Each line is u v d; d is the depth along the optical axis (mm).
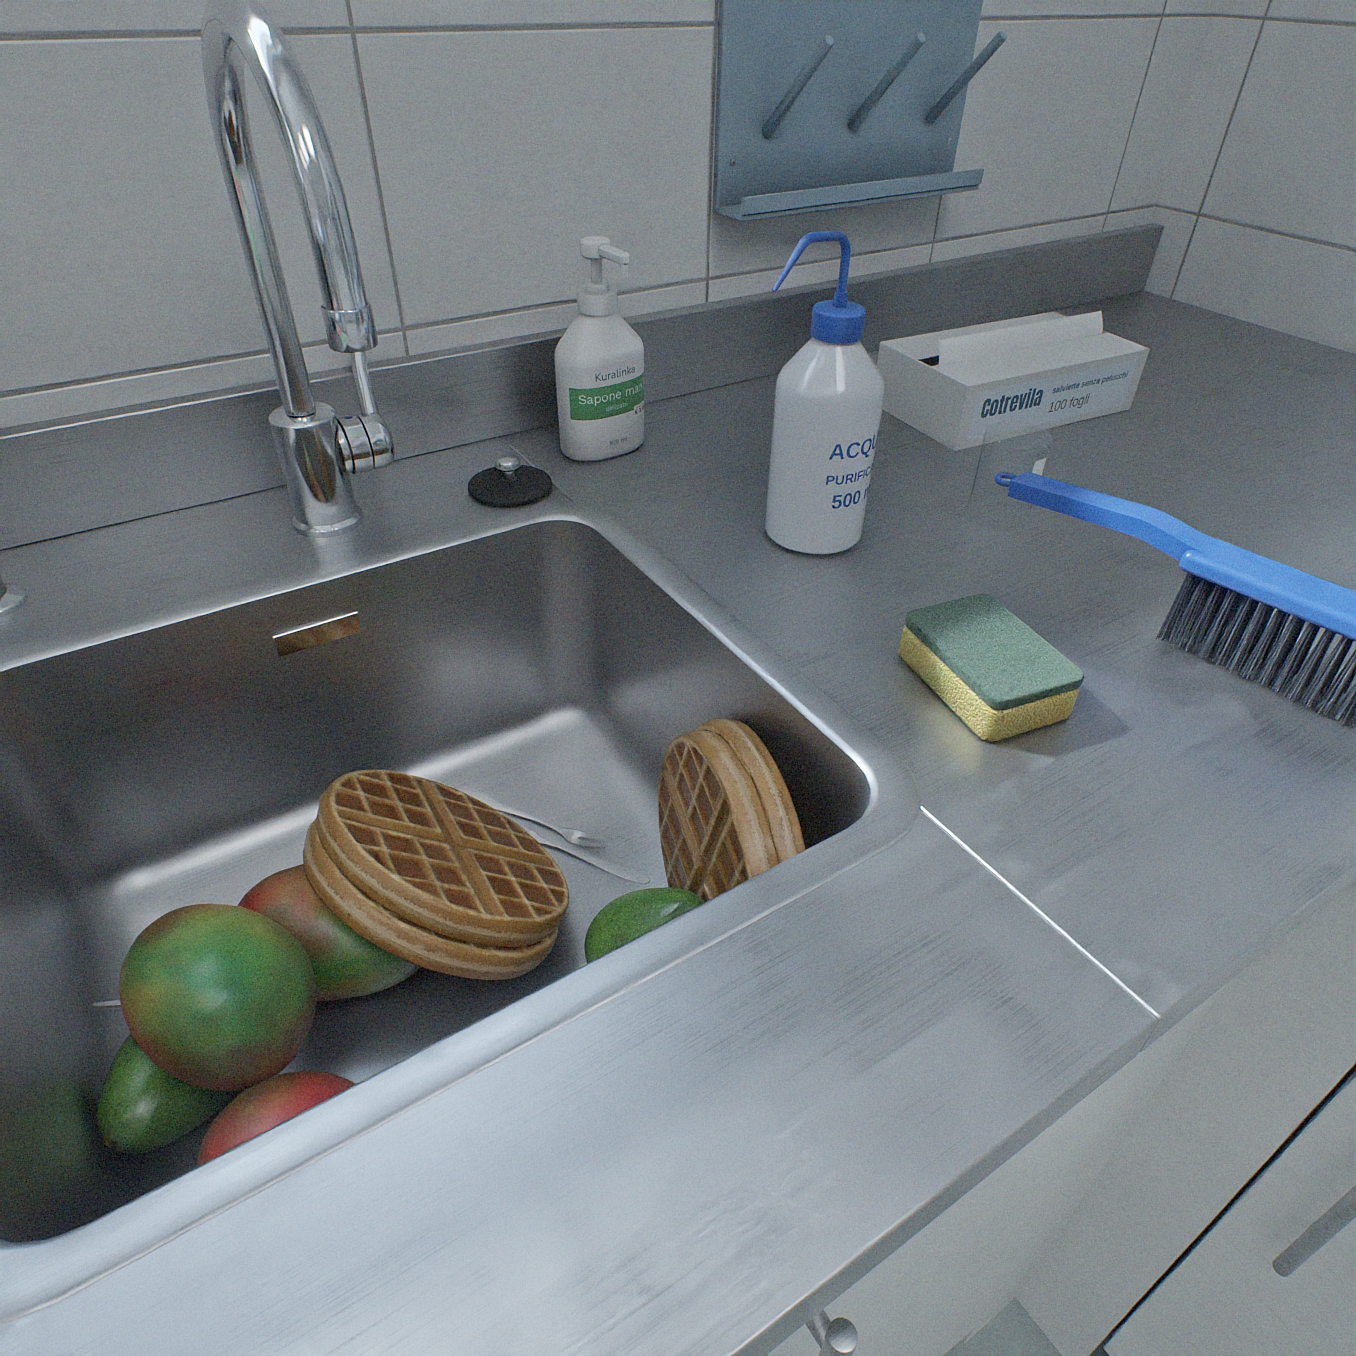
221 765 672
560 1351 294
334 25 620
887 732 529
